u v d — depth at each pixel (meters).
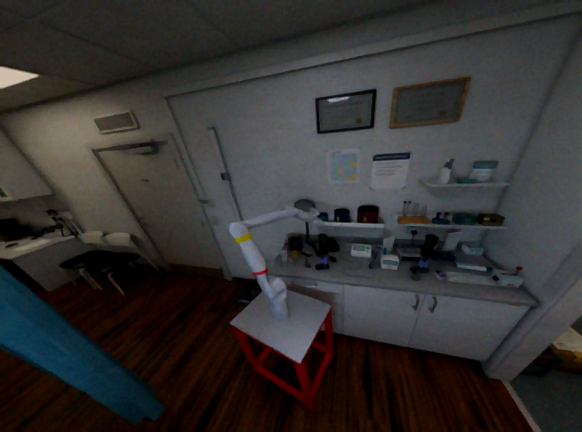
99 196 2.168
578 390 1.122
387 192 1.316
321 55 1.007
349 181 1.342
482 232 1.293
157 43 0.977
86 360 0.789
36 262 2.320
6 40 0.862
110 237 2.434
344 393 1.197
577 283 0.766
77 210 2.437
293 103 1.180
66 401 1.275
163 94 1.335
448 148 1.097
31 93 1.474
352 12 0.868
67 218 2.494
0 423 1.191
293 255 1.410
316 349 1.471
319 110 1.159
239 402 1.196
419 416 1.071
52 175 2.188
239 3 0.762
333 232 1.605
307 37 1.003
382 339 1.372
